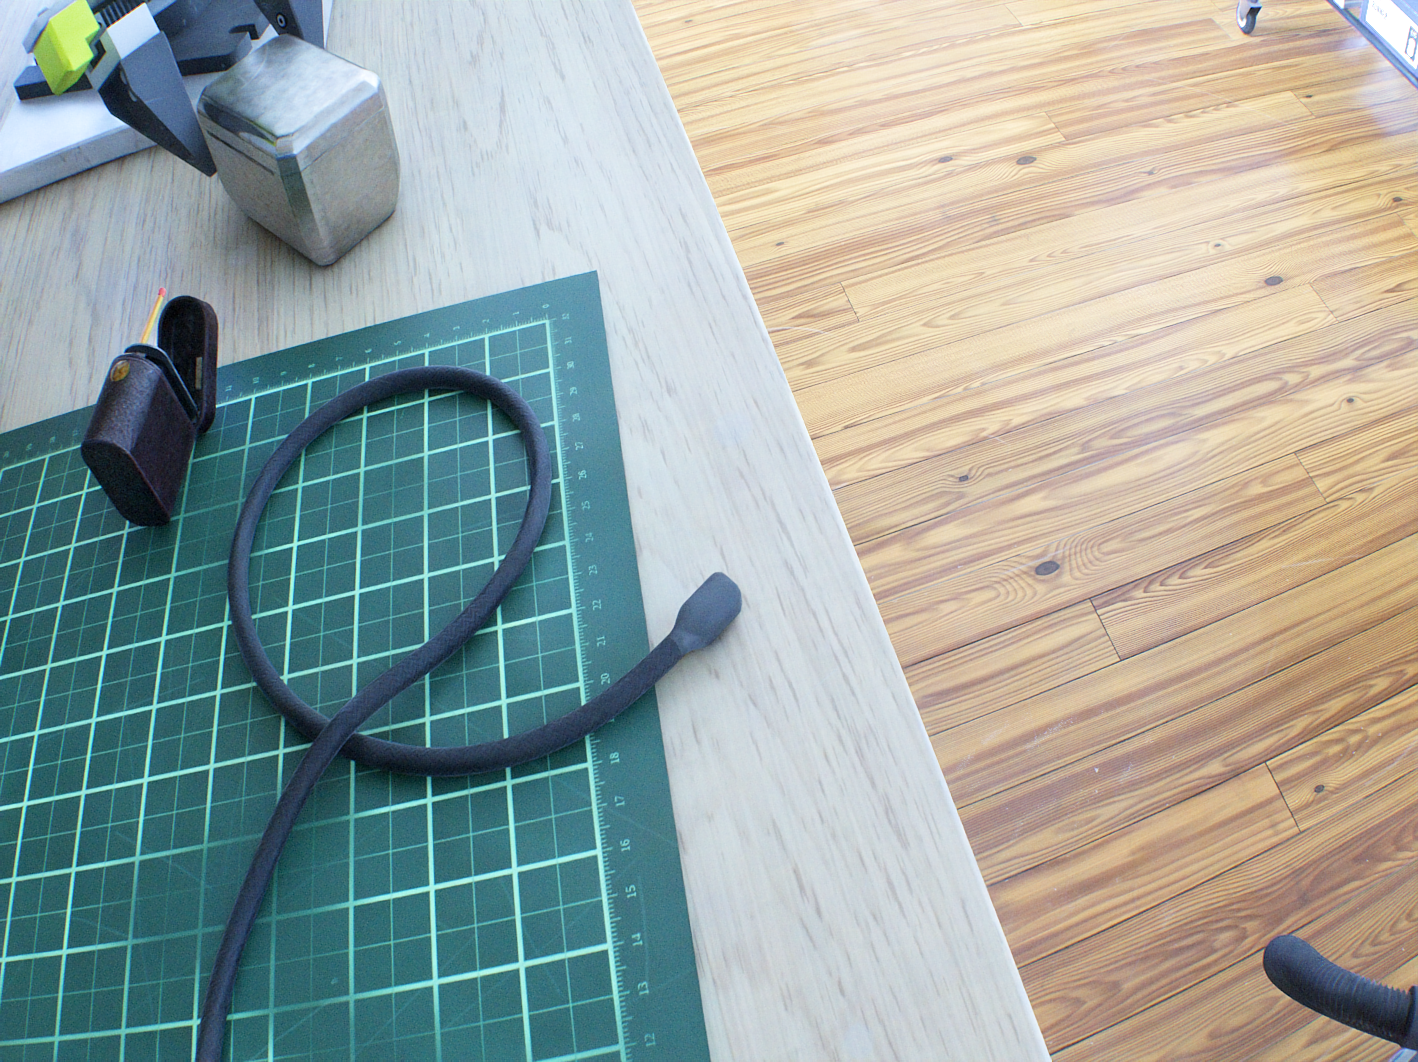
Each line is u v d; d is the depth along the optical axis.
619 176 0.524
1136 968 1.180
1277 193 1.910
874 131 2.095
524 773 0.347
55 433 0.461
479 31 0.621
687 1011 0.301
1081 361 1.708
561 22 0.616
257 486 0.418
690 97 2.217
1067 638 1.432
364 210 0.505
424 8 0.647
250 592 0.399
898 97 2.155
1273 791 1.277
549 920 0.319
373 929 0.321
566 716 0.349
